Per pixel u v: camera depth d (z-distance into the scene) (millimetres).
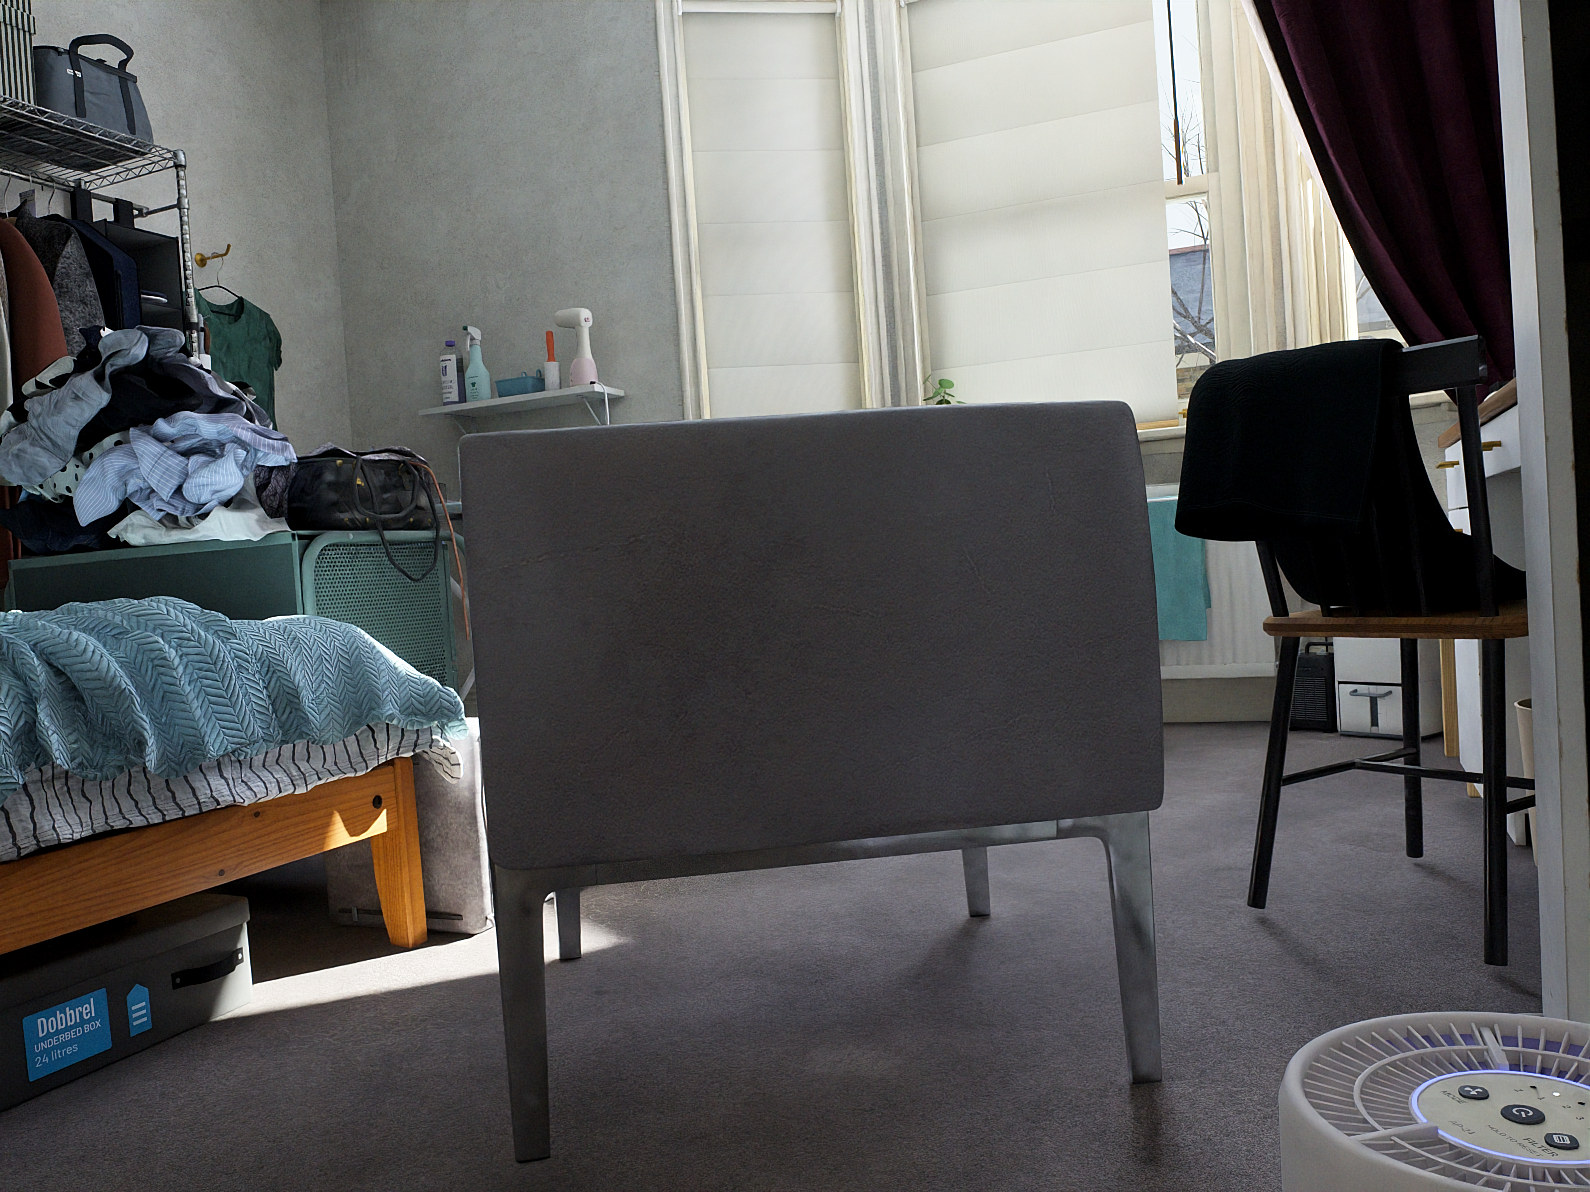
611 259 4145
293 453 2236
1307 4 3134
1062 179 3968
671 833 1210
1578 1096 591
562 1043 1530
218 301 4080
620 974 1785
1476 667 2154
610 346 4168
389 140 4476
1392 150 3029
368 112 4505
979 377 4111
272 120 4330
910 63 4156
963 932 1873
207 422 2217
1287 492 1656
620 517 1194
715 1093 1352
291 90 4418
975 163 4074
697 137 4098
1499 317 2966
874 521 1224
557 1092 1382
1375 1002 1474
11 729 1362
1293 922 1803
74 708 1460
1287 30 3113
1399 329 3130
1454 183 2999
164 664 1553
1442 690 2995
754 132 4130
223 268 4105
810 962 1781
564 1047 1516
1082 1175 1117
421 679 1956
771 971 1753
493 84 4286
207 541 2267
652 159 4062
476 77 4312
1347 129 3118
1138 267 3891
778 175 4146
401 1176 1203
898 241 4151
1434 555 1661
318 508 2305
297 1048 1569
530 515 1185
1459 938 1677
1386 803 2534
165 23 3924
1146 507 1267
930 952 1789
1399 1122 582
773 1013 1586
